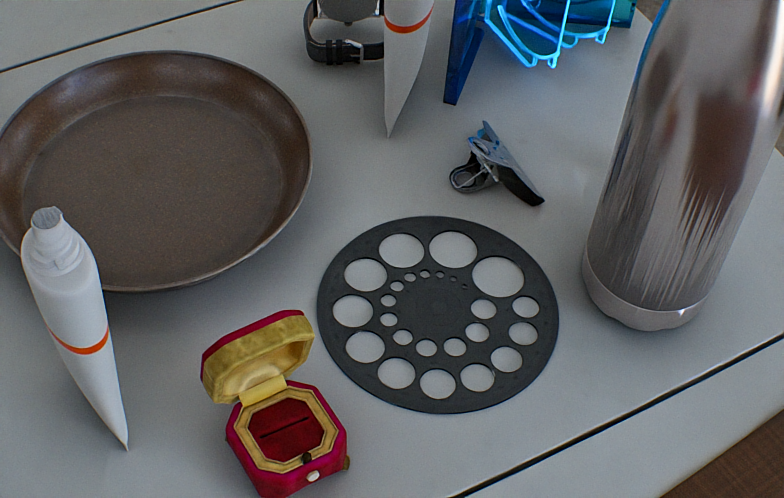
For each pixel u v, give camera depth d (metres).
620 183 0.555
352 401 0.581
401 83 0.682
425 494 0.547
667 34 0.484
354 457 0.559
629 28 0.809
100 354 0.492
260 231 0.646
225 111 0.713
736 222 0.551
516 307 0.629
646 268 0.572
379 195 0.680
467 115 0.733
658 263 0.566
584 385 0.597
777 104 0.483
